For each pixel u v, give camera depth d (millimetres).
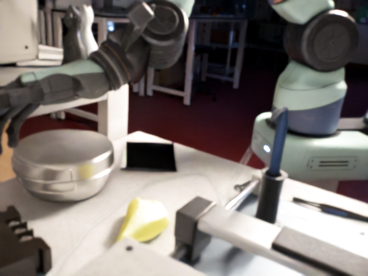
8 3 604
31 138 562
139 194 569
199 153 740
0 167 1612
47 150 525
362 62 7396
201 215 363
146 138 796
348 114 4022
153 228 455
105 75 464
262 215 449
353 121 868
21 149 521
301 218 486
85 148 542
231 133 3139
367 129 824
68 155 514
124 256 272
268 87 5050
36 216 493
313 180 759
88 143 560
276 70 6470
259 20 7705
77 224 483
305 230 460
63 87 434
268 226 352
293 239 323
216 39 5036
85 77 449
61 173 489
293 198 581
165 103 3879
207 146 2814
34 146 534
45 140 559
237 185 579
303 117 754
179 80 4910
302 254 305
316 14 707
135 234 439
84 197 531
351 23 703
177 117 3449
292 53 781
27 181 508
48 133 587
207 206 378
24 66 680
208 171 664
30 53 660
